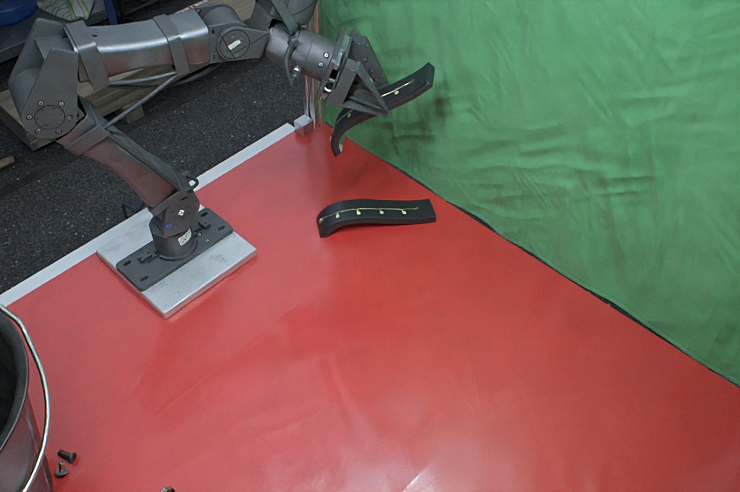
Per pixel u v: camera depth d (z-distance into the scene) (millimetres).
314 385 1085
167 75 963
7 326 826
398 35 1205
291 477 990
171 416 1047
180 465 998
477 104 1166
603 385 1096
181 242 1185
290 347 1129
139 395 1068
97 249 1231
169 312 1156
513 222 1253
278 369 1102
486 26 1066
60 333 1138
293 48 1044
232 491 975
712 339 1084
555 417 1058
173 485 979
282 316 1168
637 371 1113
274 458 1007
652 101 941
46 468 928
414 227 1304
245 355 1117
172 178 1098
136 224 1299
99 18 3145
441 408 1064
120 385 1079
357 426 1042
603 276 1179
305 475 992
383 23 1212
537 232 1230
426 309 1183
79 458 1003
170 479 985
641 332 1162
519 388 1089
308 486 982
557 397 1080
